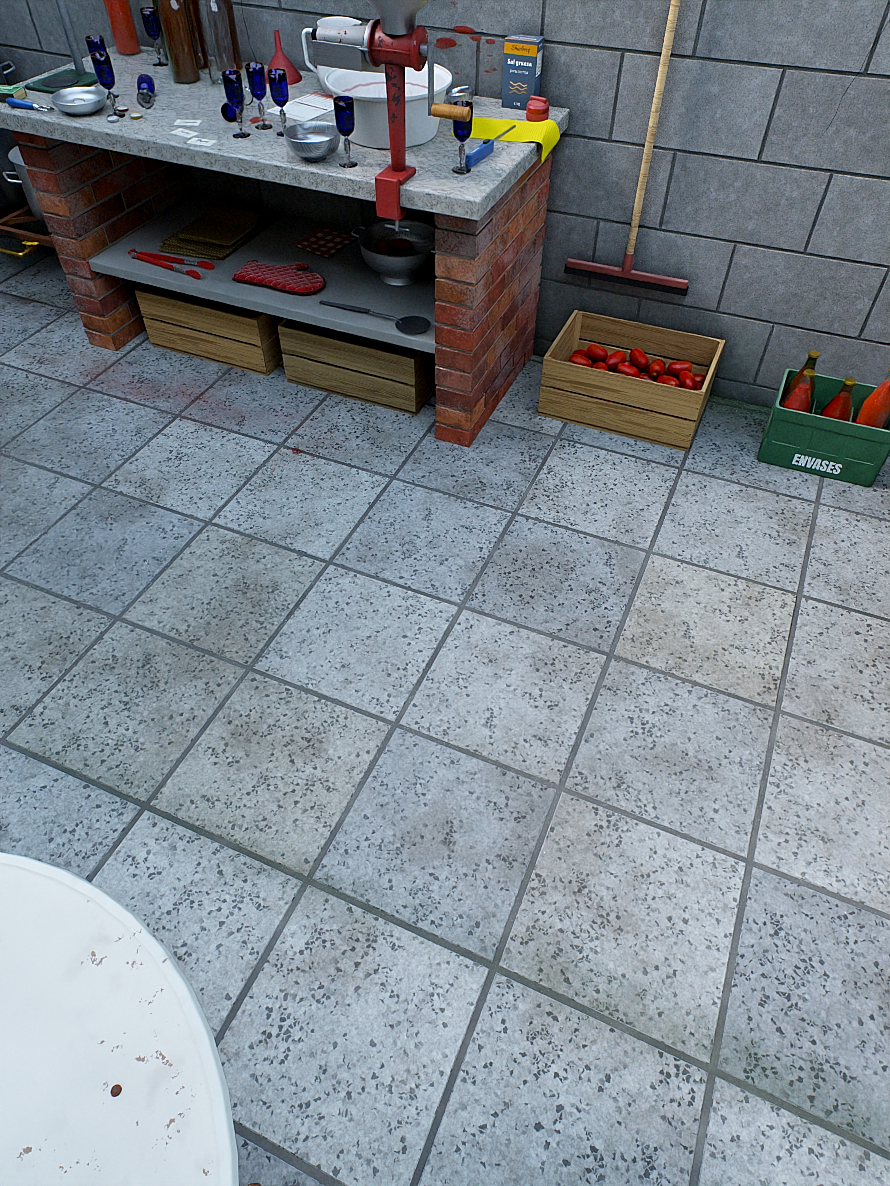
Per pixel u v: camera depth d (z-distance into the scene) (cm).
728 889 159.3
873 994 146.7
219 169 214.2
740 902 157.9
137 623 206.7
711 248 243.4
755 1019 143.8
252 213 285.2
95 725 185.6
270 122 226.2
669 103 222.6
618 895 158.5
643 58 218.1
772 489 241.6
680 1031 142.4
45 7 281.4
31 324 307.8
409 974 148.7
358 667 196.6
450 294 221.0
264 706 189.0
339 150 212.1
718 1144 131.5
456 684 193.1
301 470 248.6
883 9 192.7
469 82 240.0
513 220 229.2
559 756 179.5
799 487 242.2
